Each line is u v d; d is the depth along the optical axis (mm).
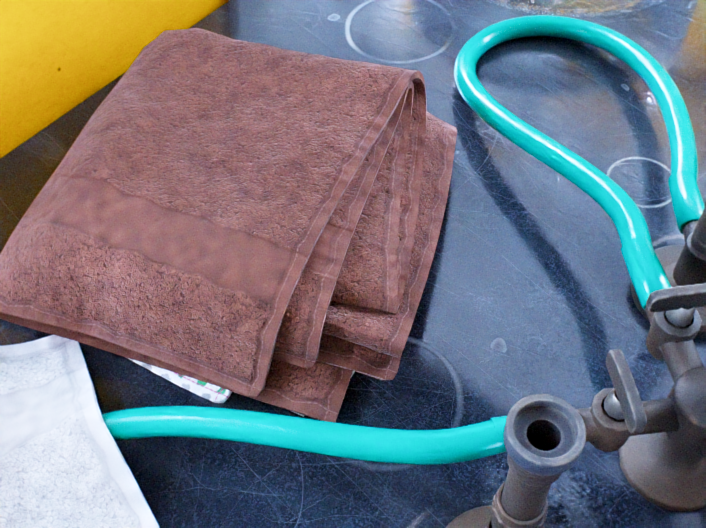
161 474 410
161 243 422
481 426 356
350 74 483
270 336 408
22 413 420
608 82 581
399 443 356
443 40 616
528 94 576
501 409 426
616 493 396
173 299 415
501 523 307
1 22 514
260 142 462
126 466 396
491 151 542
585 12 632
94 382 444
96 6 566
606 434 354
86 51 578
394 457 357
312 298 412
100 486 393
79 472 394
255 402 433
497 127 514
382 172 464
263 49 498
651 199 512
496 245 493
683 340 378
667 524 386
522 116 562
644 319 457
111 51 596
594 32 590
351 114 473
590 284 473
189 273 415
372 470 408
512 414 263
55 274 425
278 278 411
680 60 593
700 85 576
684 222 450
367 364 423
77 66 578
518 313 463
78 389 426
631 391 333
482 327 458
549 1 642
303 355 416
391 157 471
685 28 616
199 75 494
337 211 438
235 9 649
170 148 460
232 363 420
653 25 619
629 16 627
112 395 439
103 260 421
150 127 467
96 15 570
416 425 422
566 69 591
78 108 583
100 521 389
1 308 431
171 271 416
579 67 592
